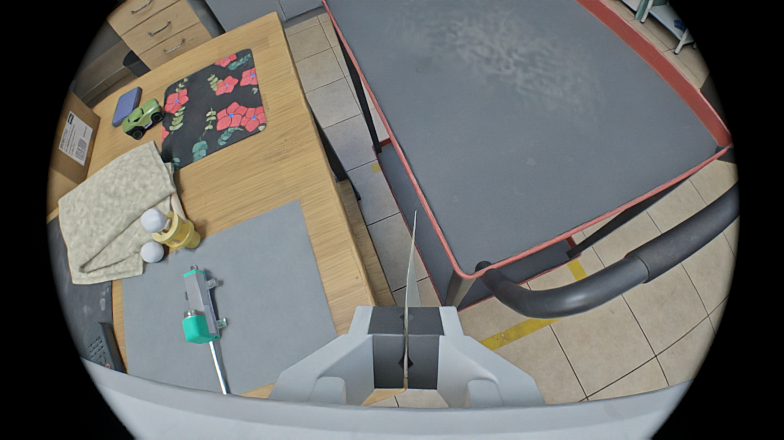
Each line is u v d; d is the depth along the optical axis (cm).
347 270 35.5
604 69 44.5
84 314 37.8
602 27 48.4
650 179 36.3
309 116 46.3
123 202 40.6
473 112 44.3
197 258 38.8
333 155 99.8
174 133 49.4
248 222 39.9
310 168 42.2
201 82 54.0
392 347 7.6
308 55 177.5
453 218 38.1
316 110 157.6
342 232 37.5
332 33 183.2
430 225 102.6
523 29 50.3
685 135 37.9
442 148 42.5
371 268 98.6
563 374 94.5
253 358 32.6
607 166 37.9
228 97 50.8
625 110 40.9
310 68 172.2
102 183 40.0
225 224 40.5
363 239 103.1
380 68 50.8
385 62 51.3
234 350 33.2
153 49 147.6
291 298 34.9
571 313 20.4
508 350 100.5
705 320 91.4
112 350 33.7
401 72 49.7
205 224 41.0
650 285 100.8
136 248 38.9
